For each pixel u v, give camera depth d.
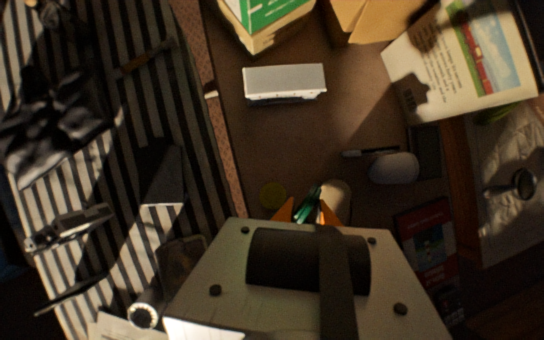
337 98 0.412
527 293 1.297
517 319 1.160
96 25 0.311
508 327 1.135
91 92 0.287
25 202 0.312
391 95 0.422
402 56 0.364
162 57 0.326
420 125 0.431
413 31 0.318
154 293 0.320
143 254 0.337
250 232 0.147
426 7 0.295
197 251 0.329
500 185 0.445
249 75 0.322
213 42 0.386
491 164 0.453
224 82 0.392
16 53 0.299
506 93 0.226
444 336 0.075
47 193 0.316
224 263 0.116
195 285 0.100
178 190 0.326
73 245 0.323
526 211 0.471
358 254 0.103
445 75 0.298
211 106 1.085
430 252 0.432
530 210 0.472
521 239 0.474
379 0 0.264
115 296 0.334
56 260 0.322
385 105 0.422
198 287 0.099
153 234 0.337
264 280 0.102
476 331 1.192
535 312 1.154
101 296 0.332
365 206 0.427
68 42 0.308
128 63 0.307
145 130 0.329
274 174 0.408
